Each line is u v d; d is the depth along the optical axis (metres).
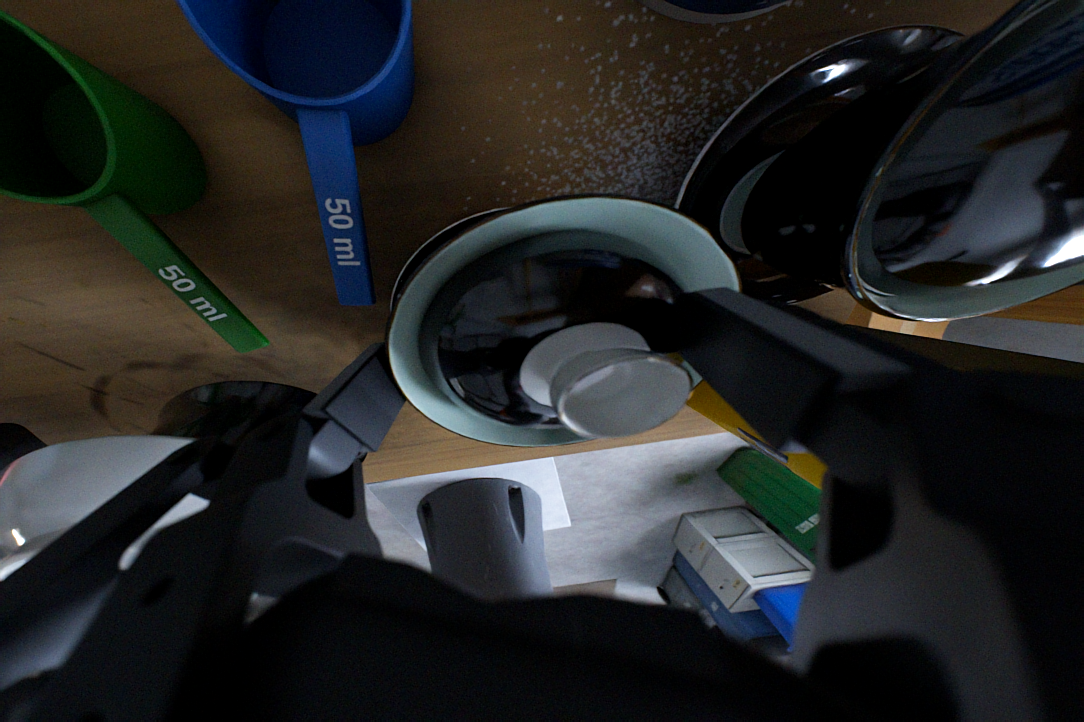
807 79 0.089
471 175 0.112
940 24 0.097
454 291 0.068
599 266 0.060
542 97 0.100
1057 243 0.060
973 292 0.083
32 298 0.125
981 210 0.059
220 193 0.109
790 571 1.531
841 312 0.158
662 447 1.511
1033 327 0.929
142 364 0.145
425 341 0.077
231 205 0.112
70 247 0.116
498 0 0.088
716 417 0.149
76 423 0.163
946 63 0.053
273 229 0.117
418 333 0.082
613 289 0.059
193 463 0.051
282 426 0.054
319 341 0.146
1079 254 0.063
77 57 0.071
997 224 0.060
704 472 1.664
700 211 0.115
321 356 0.150
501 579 0.354
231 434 0.102
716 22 0.092
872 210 0.067
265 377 0.155
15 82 0.083
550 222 0.064
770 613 1.455
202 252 0.120
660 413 0.057
